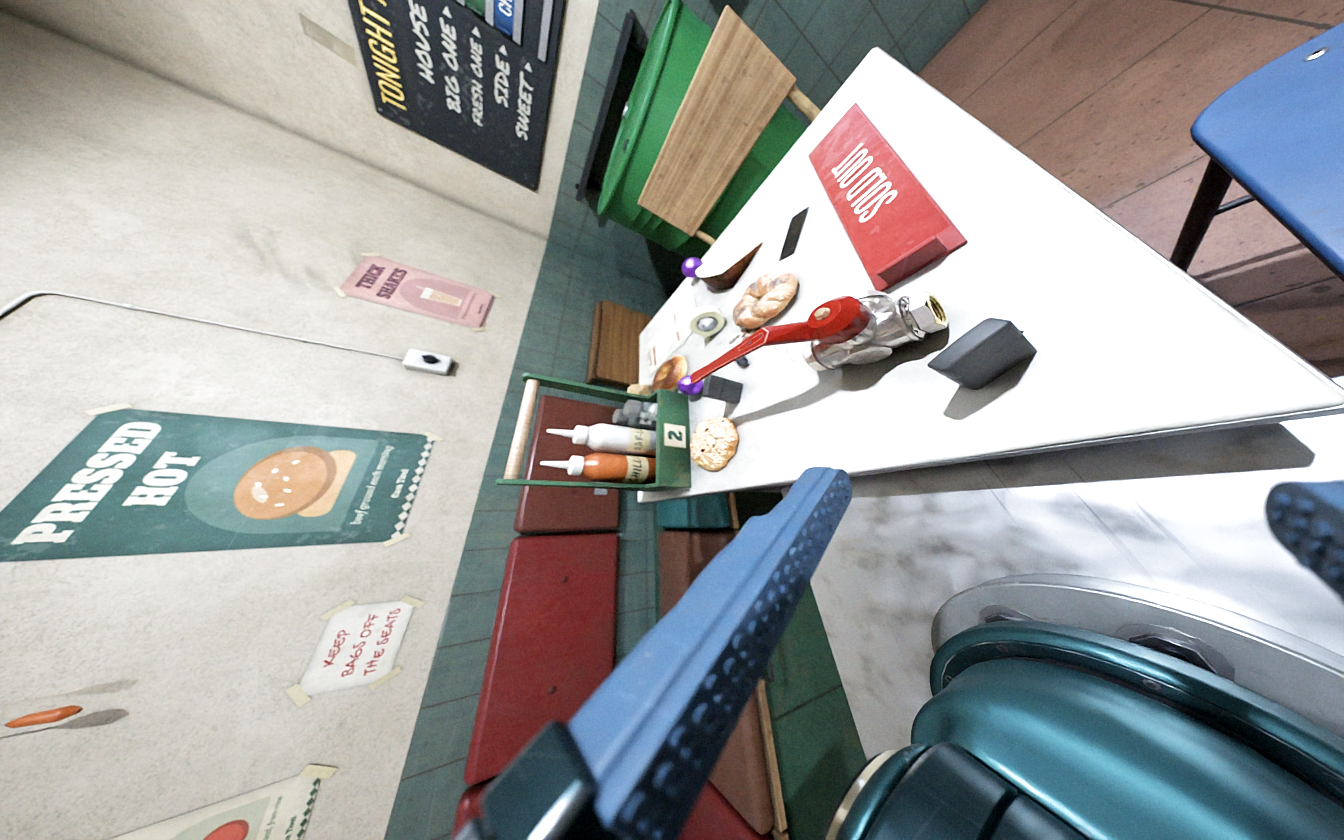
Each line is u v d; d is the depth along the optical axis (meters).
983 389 0.187
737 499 0.865
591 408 1.210
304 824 0.548
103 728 0.499
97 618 0.538
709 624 0.051
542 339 1.305
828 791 0.623
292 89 1.039
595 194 1.397
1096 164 0.643
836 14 0.918
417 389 0.968
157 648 0.554
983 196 0.209
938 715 0.106
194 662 0.566
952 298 0.212
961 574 0.217
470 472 0.938
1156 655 0.110
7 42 0.838
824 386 0.286
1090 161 0.651
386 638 0.697
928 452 0.205
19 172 0.737
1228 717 0.091
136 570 0.578
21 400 0.598
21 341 0.629
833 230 0.316
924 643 0.226
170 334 0.743
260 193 0.994
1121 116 0.627
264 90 1.039
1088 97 0.674
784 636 0.738
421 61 0.976
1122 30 0.651
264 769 0.554
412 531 0.807
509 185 1.350
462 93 1.051
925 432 0.209
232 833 0.513
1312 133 0.253
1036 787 0.080
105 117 0.874
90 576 0.552
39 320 0.653
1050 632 0.125
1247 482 0.141
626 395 0.499
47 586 0.529
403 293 1.083
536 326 1.320
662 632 0.053
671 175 0.750
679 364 0.524
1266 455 0.139
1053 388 0.163
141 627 0.555
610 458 0.433
